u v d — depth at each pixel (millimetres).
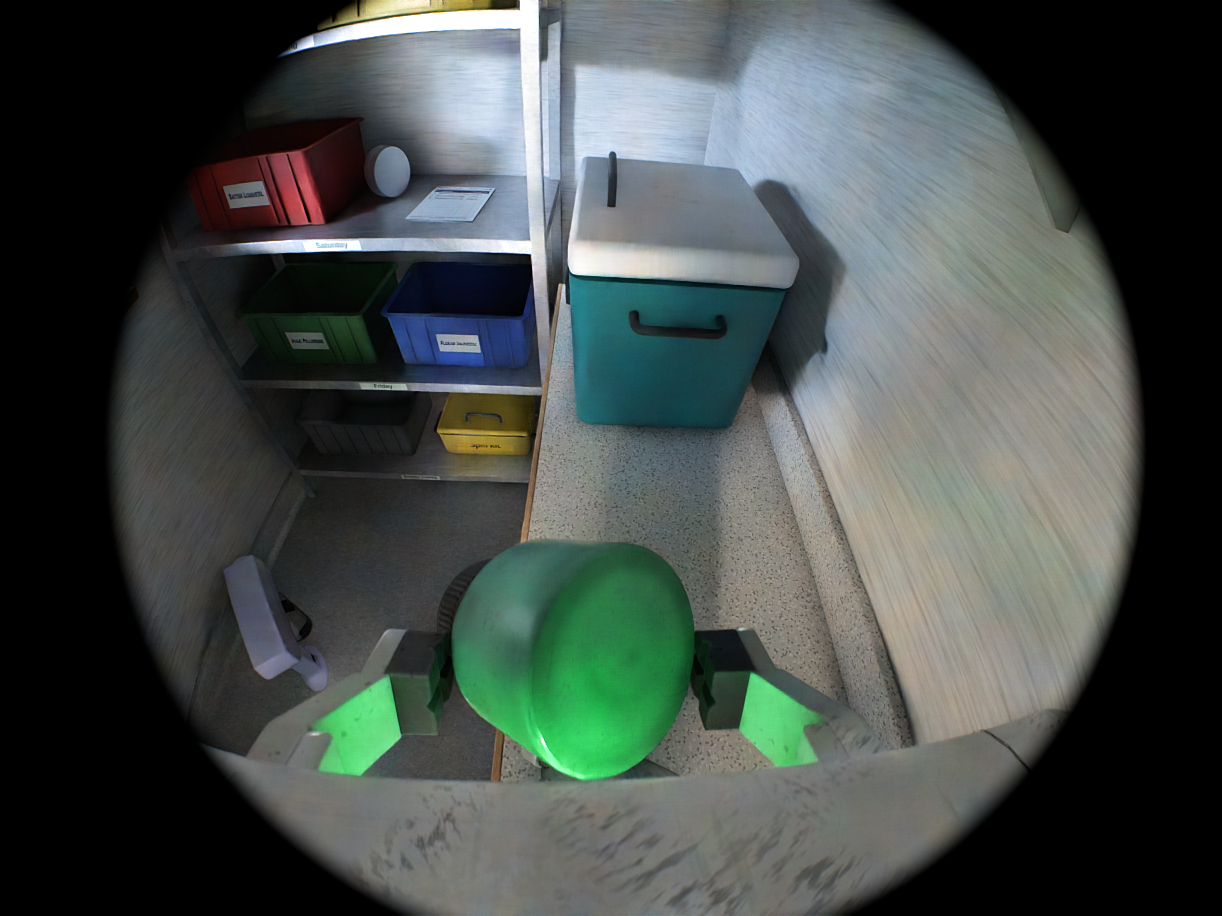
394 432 1429
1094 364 213
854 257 472
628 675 95
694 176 629
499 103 1062
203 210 864
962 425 321
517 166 1183
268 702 1102
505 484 1672
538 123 749
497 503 1613
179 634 972
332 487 1600
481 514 1578
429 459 1522
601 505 562
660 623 104
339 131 891
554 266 1373
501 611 92
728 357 563
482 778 1055
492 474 1500
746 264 469
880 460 424
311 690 1142
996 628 276
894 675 380
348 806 52
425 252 1355
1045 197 206
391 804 53
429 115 1071
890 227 406
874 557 426
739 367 575
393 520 1532
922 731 335
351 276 1299
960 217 316
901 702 361
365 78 986
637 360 563
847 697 427
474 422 1482
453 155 1151
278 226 920
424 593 1370
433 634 102
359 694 81
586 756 85
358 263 1273
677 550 528
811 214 571
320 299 1348
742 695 98
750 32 783
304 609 1292
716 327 528
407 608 1333
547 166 1186
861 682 405
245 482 1273
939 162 333
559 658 84
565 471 594
